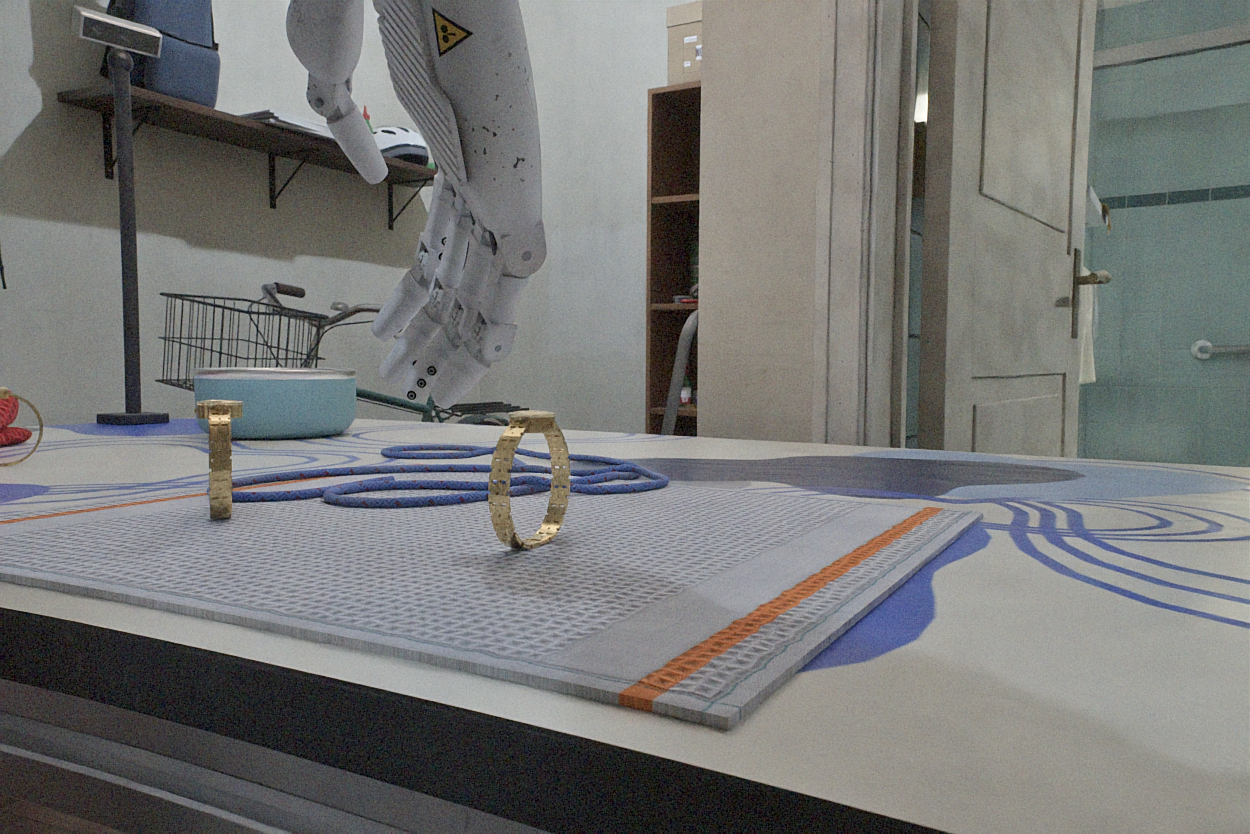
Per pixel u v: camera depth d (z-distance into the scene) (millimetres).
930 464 844
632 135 3654
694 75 3166
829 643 312
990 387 1416
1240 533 529
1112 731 246
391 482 635
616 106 3685
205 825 325
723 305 1194
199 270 2920
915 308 1560
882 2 1084
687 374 3371
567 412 3856
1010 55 1409
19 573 400
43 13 2548
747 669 276
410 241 3696
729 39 1178
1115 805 207
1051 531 525
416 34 293
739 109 1174
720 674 272
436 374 375
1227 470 824
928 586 394
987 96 1329
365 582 379
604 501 590
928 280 1234
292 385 1021
